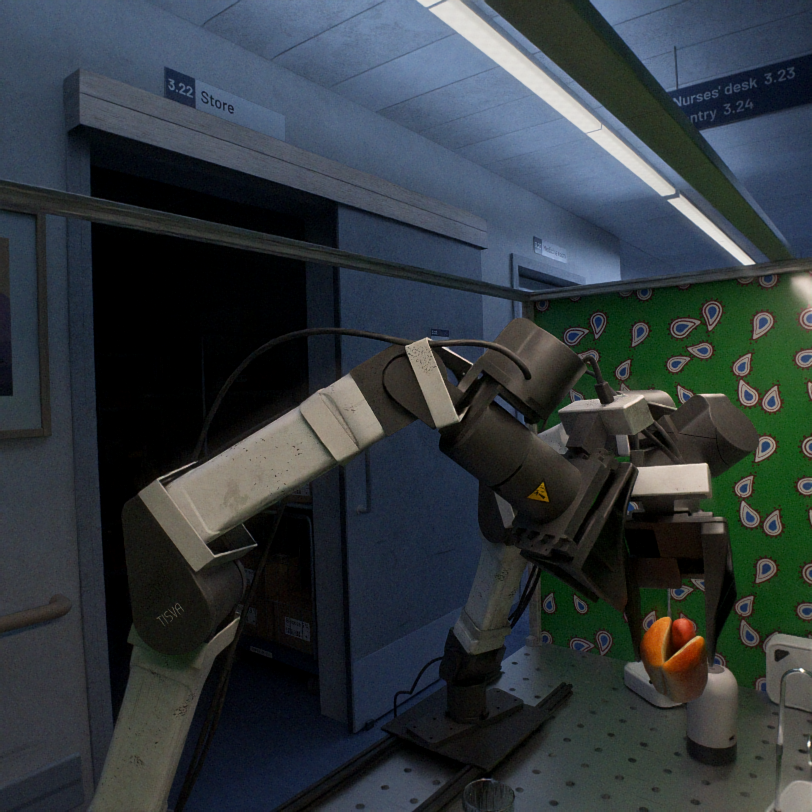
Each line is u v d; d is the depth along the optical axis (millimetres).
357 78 2449
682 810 791
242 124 2187
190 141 1914
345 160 2613
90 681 1728
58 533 1685
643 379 1217
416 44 2212
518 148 3227
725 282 1120
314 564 2756
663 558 582
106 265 5231
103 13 1788
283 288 3911
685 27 2118
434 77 2460
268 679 3030
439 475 2988
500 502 832
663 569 593
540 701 1062
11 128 1594
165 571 474
